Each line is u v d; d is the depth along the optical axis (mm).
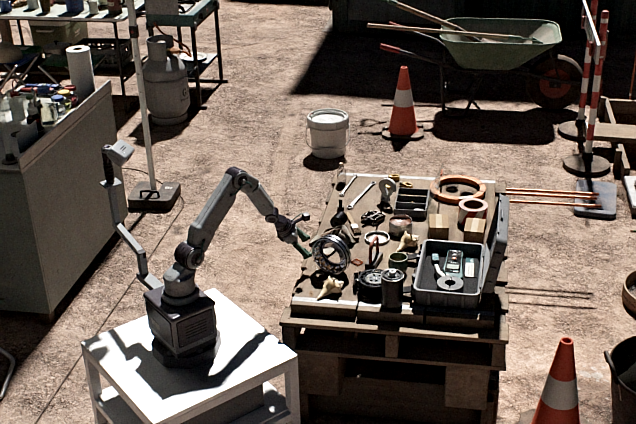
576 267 4283
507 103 6259
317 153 5480
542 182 5121
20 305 3896
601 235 4557
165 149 5653
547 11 7523
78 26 7095
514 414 3353
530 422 3280
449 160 5418
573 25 7564
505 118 6008
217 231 4675
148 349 3025
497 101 6298
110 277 4286
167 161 5486
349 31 7792
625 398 3077
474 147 5585
